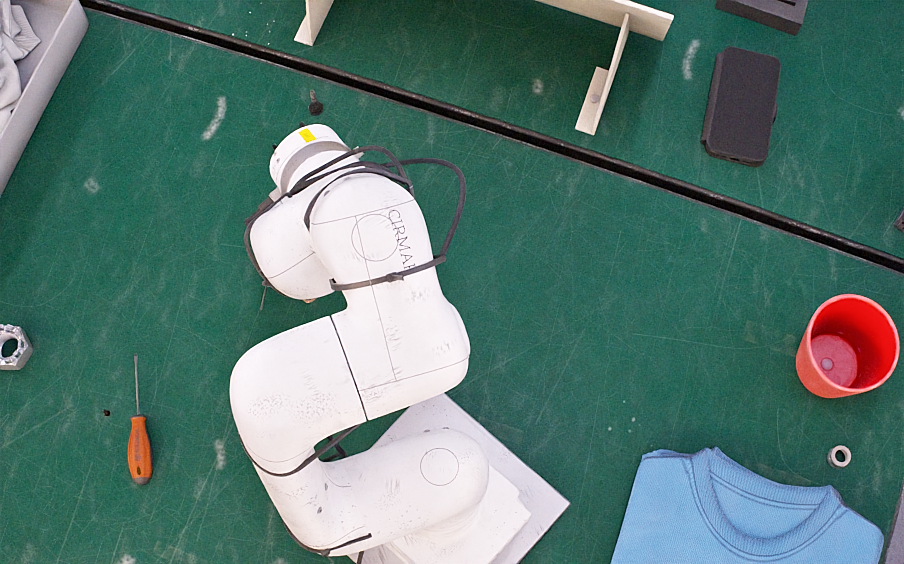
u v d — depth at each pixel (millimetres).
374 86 1420
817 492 1231
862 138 1397
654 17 1138
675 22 1446
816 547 1208
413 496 968
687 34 1441
